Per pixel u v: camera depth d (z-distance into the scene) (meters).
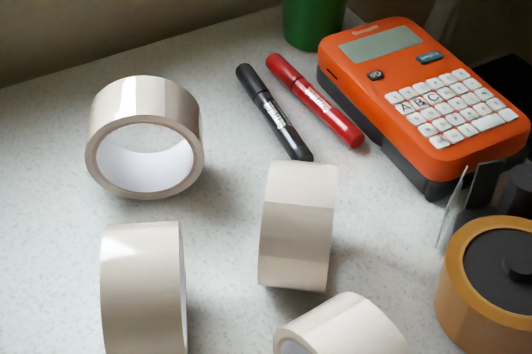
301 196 0.484
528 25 1.129
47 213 0.588
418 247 0.574
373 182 0.624
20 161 0.630
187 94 0.581
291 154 0.629
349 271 0.555
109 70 0.726
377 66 0.666
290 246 0.480
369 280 0.549
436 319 0.526
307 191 0.486
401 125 0.609
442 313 0.510
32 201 0.597
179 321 0.437
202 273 0.550
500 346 0.479
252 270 0.553
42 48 0.752
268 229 0.480
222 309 0.527
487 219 0.527
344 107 0.683
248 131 0.666
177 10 0.812
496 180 0.586
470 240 0.513
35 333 0.509
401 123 0.610
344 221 0.591
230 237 0.576
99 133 0.544
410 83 0.649
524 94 0.918
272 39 0.772
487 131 0.605
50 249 0.562
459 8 0.927
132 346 0.441
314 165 0.509
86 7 0.749
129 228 0.464
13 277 0.542
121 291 0.433
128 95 0.552
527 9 1.120
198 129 0.569
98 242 0.568
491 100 0.632
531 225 0.524
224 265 0.556
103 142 0.598
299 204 0.481
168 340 0.441
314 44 0.748
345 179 0.625
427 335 0.516
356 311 0.420
